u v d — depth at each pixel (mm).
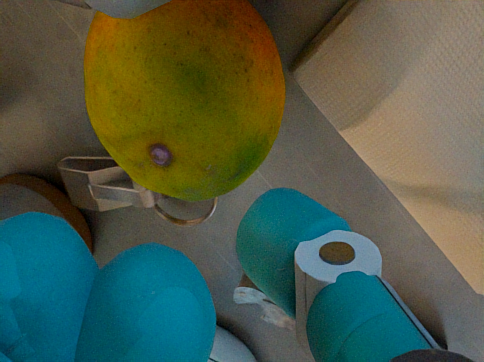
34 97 279
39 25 255
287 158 259
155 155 195
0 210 283
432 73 203
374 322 84
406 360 76
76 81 267
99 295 79
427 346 80
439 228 237
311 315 94
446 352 77
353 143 234
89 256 85
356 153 248
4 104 287
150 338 75
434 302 284
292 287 104
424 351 77
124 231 315
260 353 343
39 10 251
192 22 180
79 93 271
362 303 87
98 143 285
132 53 180
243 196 279
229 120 187
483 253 230
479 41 197
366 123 221
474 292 274
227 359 321
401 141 219
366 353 80
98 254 332
